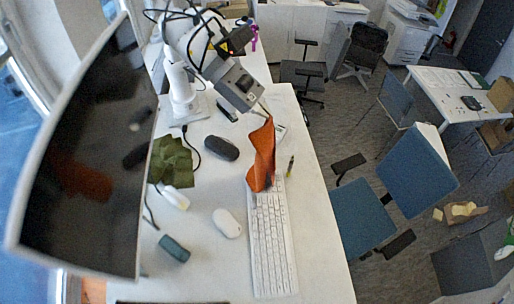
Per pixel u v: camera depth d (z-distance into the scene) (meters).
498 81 1.600
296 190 0.790
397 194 1.249
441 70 2.000
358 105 2.635
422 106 2.702
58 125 0.228
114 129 0.386
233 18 2.592
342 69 3.092
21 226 0.142
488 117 1.591
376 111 2.586
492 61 2.856
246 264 0.634
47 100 0.778
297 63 2.317
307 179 0.817
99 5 0.875
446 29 4.147
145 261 0.617
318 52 2.952
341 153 2.198
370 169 2.087
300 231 0.700
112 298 0.527
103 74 0.347
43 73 0.727
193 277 0.601
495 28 2.542
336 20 2.570
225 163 0.851
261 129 0.520
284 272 0.602
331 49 2.017
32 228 0.158
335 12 2.441
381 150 2.073
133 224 0.414
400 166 1.198
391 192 1.295
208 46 0.418
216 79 0.448
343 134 2.348
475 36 3.123
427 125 1.725
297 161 0.863
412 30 2.618
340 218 1.329
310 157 0.875
